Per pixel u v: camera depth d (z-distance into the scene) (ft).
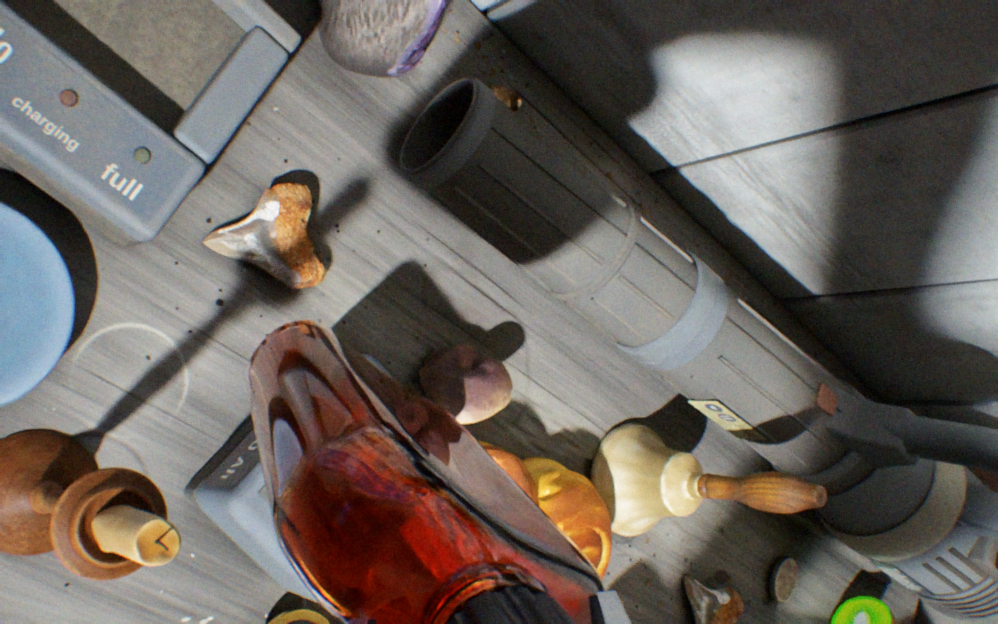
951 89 1.745
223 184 1.688
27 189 1.491
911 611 3.007
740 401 2.078
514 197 1.692
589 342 2.213
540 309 2.127
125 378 1.567
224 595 1.650
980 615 2.700
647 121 2.193
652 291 1.867
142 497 1.122
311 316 1.780
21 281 1.426
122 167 1.422
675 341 1.934
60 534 1.082
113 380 1.555
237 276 1.695
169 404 1.609
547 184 1.710
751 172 2.207
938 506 2.351
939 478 2.354
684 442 2.396
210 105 1.512
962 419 2.880
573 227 1.753
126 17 1.503
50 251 1.447
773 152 2.111
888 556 2.449
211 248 1.654
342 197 1.834
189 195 1.649
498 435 2.035
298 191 1.723
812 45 1.785
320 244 1.799
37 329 1.432
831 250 2.359
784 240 2.403
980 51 1.643
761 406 2.094
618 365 2.268
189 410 1.629
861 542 2.434
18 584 1.454
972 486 2.420
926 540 2.387
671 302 1.894
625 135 2.275
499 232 1.750
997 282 2.217
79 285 1.531
